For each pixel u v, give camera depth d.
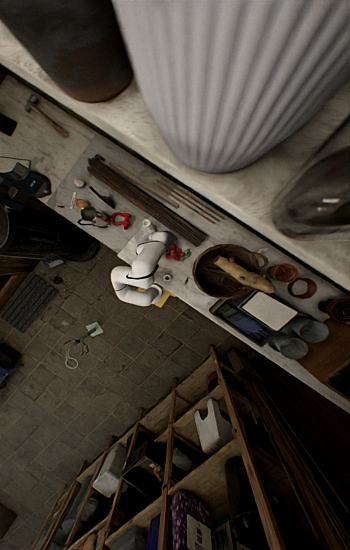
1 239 0.869
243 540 0.662
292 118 0.079
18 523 2.314
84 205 0.734
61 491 2.094
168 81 0.069
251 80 0.060
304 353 0.658
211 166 0.124
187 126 0.087
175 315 1.768
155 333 1.814
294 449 0.853
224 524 0.849
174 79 0.068
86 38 0.100
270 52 0.051
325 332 0.646
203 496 0.877
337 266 0.137
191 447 1.279
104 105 0.144
